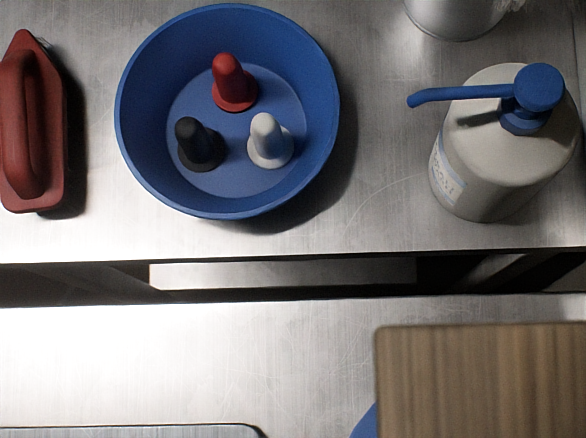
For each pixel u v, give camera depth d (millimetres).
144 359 683
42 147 700
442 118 729
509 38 740
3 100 671
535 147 554
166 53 708
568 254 825
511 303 675
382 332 263
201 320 687
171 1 765
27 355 689
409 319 677
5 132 666
